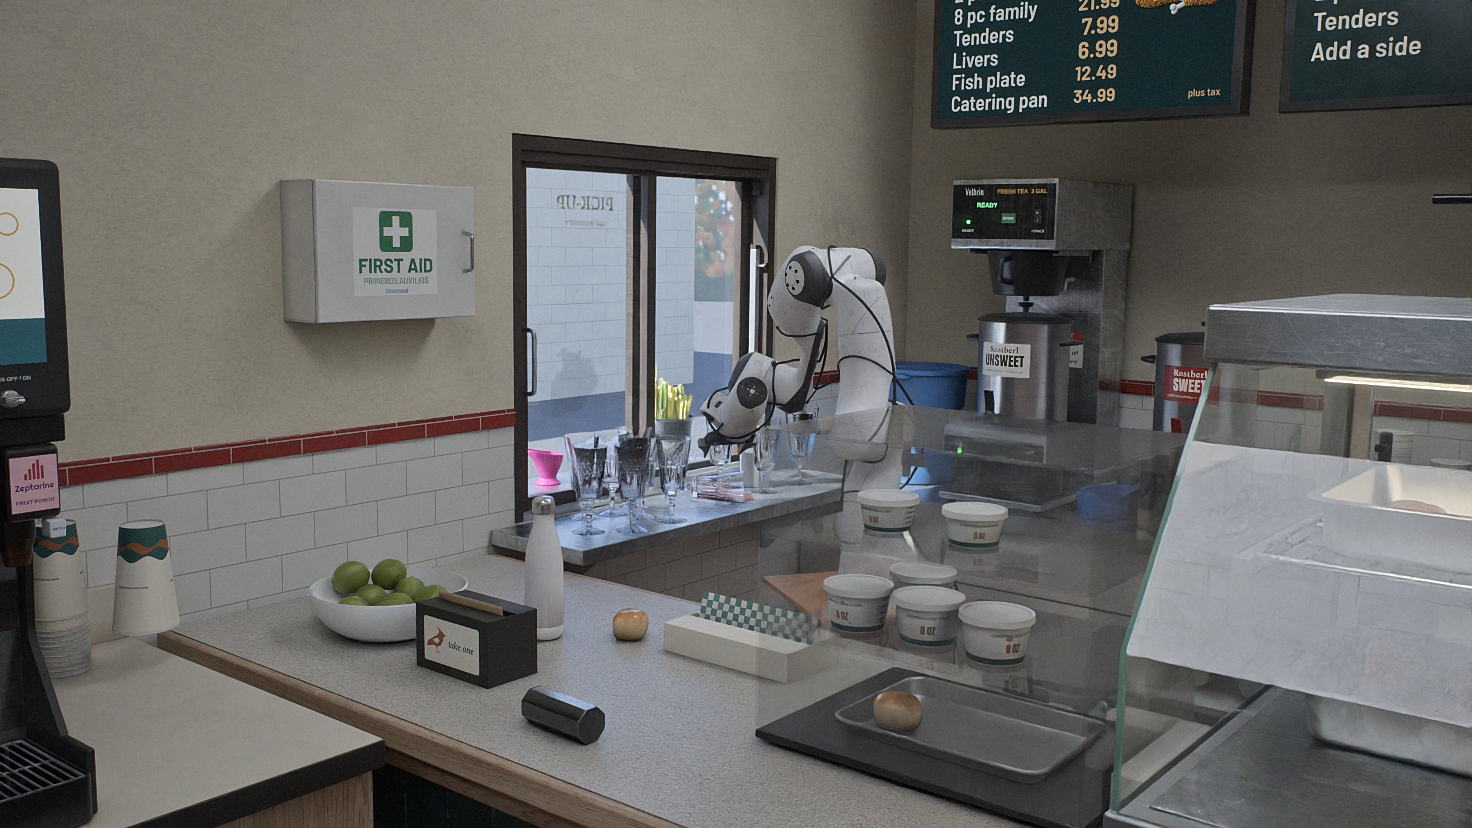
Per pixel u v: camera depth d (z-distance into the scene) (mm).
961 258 4203
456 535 2943
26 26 2140
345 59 2608
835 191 3966
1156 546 1314
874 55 4060
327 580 2450
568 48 3068
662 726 1958
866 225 4114
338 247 2499
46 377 1549
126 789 1710
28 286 1522
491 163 2921
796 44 3747
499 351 2991
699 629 2276
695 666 2234
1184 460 1350
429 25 2757
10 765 1708
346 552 2719
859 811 1677
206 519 2468
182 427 2414
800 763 1828
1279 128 3562
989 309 4158
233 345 2478
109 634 2321
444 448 2893
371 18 2645
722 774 1786
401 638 2323
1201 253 3725
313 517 2649
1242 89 3105
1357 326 1286
